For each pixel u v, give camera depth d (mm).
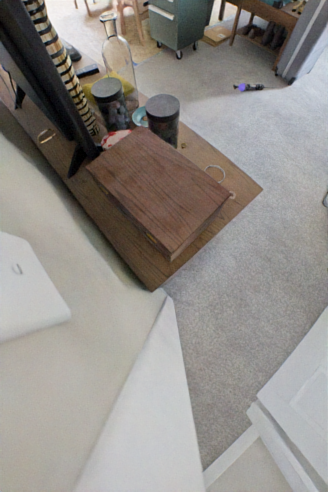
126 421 59
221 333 1149
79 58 677
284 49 1505
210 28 2022
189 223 326
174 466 59
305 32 1308
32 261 101
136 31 2062
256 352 1108
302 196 1370
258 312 1171
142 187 347
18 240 102
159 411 81
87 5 2123
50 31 301
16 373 52
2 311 59
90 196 508
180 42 1660
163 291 1159
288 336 1121
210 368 1097
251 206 1361
